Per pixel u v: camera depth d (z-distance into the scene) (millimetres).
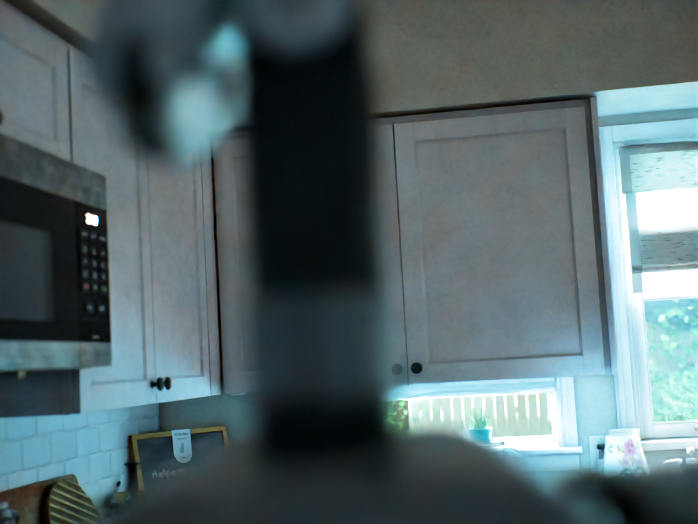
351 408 414
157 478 360
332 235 426
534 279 3027
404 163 3114
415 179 3104
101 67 422
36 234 1901
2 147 1763
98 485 2993
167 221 2801
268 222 431
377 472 330
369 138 435
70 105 2232
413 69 3111
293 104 434
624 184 3266
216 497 313
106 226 2179
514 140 3070
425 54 3108
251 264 434
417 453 387
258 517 305
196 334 2976
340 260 421
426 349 3057
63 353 1937
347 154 430
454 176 3091
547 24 3054
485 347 3035
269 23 422
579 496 316
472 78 3078
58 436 2764
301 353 412
